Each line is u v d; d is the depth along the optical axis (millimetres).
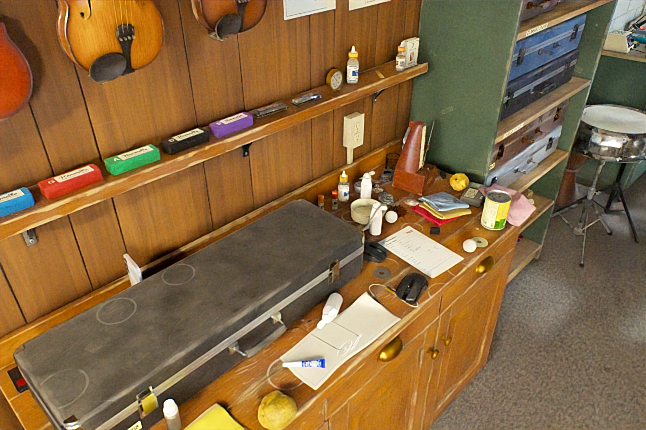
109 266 1271
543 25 1713
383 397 1439
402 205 1715
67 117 1058
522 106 1998
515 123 1913
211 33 1148
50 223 1120
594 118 2599
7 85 874
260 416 1005
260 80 1388
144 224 1297
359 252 1350
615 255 2901
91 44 946
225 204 1472
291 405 1002
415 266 1445
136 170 1114
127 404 942
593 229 3112
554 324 2455
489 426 2003
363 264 1453
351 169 1822
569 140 2481
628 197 3419
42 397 927
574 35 2085
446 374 1795
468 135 1844
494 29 1624
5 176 1018
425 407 1760
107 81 983
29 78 903
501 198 1565
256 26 1310
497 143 1948
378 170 1921
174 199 1334
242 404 1069
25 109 997
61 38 939
